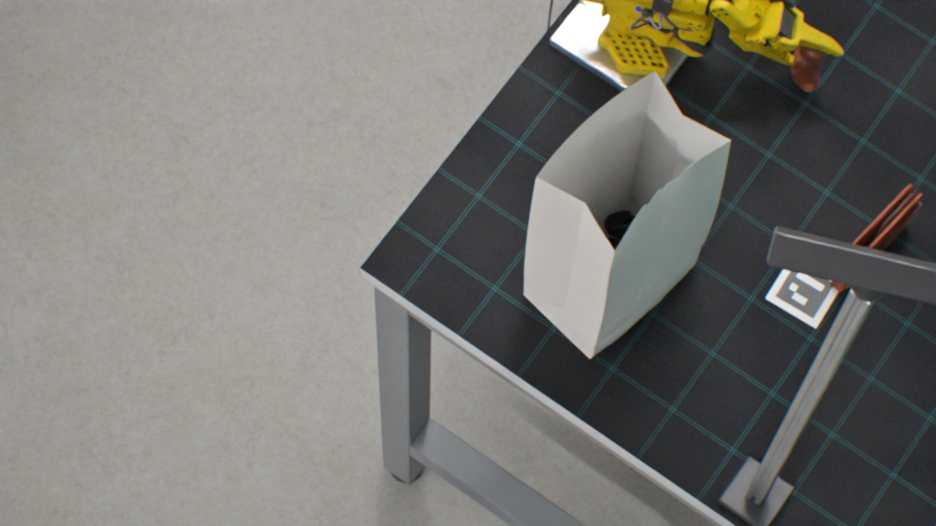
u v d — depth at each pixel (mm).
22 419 3260
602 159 2336
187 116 3439
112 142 3421
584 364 2444
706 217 2325
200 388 3283
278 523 3213
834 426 2425
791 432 2145
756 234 2503
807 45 2473
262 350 3307
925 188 2528
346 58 3481
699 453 2411
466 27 3505
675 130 2237
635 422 2422
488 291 2472
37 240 3361
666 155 2315
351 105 3452
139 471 3236
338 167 3414
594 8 2583
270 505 3222
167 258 3355
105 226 3371
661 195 2179
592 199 2417
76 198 3387
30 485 3224
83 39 3483
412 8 3515
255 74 3467
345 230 3378
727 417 2426
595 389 2434
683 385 2438
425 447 3026
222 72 3468
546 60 2575
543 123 2546
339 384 3290
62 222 3372
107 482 3229
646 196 2457
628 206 2512
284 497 3227
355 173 3411
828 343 1914
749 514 2375
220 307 3329
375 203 3395
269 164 3414
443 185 2516
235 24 3498
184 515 3214
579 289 2315
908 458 2413
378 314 2616
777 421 2425
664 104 2225
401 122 3444
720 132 2547
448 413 3278
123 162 3410
